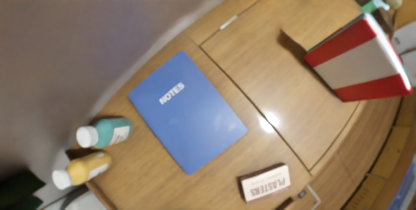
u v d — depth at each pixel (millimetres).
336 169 1062
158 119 322
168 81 325
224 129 320
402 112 954
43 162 262
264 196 300
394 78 147
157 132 321
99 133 225
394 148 853
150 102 324
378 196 722
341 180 1055
